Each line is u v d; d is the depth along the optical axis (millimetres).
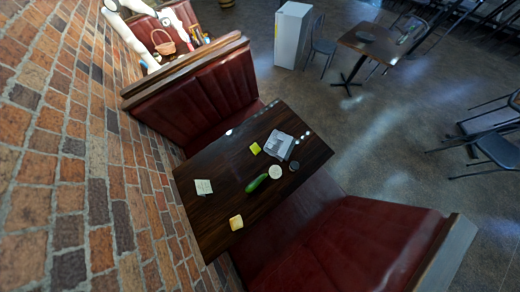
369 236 597
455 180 1390
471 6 1719
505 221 1175
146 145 855
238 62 1084
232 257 931
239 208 806
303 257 775
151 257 473
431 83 2037
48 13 649
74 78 600
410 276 401
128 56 1427
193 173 927
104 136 590
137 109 857
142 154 769
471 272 1048
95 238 359
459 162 1470
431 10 3097
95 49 899
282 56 2247
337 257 614
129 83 1107
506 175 1353
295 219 1006
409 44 1379
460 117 1727
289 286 655
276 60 2387
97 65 824
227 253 959
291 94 2146
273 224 1005
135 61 1550
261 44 2860
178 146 1330
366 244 565
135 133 817
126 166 614
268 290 725
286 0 3173
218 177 901
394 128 1741
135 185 600
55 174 355
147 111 894
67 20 771
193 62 1036
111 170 531
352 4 3470
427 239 441
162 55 1667
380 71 2236
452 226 417
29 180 300
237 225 734
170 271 504
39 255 253
